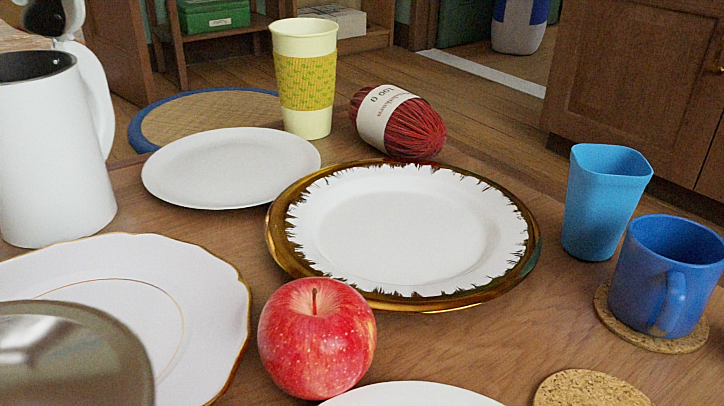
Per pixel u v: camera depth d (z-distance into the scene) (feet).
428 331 1.455
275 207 1.816
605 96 4.856
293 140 2.367
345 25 8.187
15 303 0.606
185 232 1.834
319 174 2.017
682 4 4.116
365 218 1.876
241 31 7.212
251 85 7.306
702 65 4.137
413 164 2.103
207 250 1.630
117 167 2.224
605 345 1.419
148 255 1.630
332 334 1.147
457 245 1.750
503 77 7.693
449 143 2.459
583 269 1.691
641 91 4.576
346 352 1.152
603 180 1.538
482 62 8.321
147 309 1.471
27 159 1.593
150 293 1.526
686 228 1.465
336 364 1.144
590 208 1.604
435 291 1.478
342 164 2.085
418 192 2.035
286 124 2.469
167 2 6.498
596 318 1.505
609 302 1.510
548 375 1.332
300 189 1.927
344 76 7.671
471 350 1.399
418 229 1.822
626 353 1.396
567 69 5.083
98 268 1.587
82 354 0.535
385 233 1.800
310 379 1.144
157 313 1.459
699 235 1.444
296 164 2.204
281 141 2.380
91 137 1.744
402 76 7.702
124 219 1.897
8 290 1.493
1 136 1.544
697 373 1.342
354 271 1.633
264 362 1.200
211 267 1.575
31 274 1.549
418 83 7.458
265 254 1.736
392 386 1.238
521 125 6.272
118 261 1.610
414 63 8.228
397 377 1.322
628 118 4.740
